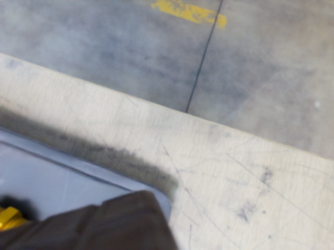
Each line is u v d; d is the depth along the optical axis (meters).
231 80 1.168
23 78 0.232
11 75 0.232
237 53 1.181
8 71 0.232
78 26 1.165
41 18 1.162
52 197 0.220
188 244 0.223
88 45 1.159
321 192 0.232
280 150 0.234
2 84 0.231
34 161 0.222
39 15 1.163
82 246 0.059
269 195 0.230
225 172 0.230
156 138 0.231
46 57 1.146
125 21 1.176
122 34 1.170
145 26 1.177
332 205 0.231
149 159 0.229
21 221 0.202
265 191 0.230
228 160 0.231
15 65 0.233
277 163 0.233
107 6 1.179
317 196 0.231
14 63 0.233
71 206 0.220
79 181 0.222
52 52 1.150
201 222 0.225
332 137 1.159
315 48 1.196
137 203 0.091
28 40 1.151
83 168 0.192
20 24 1.156
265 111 1.159
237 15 1.198
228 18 1.195
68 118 0.230
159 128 0.232
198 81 1.162
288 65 1.184
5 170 0.221
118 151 0.229
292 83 1.176
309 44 1.197
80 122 0.230
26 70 0.233
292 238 0.227
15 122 0.228
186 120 0.234
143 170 0.228
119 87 1.146
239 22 1.195
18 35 1.151
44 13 1.165
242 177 0.230
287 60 1.186
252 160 0.232
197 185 0.228
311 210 0.230
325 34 1.204
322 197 0.231
